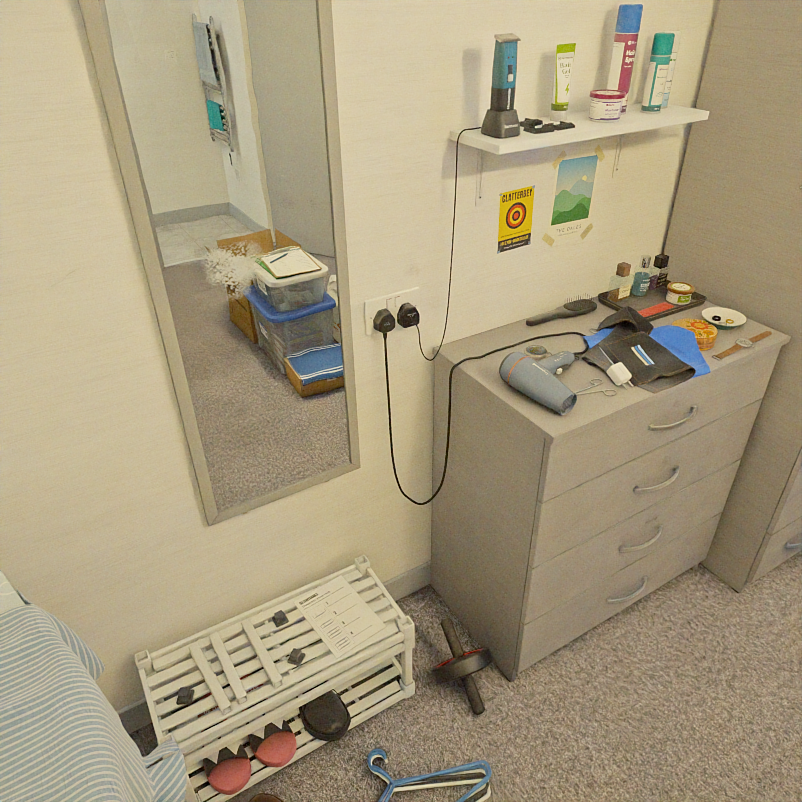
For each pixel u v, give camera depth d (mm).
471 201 1489
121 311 1191
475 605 1856
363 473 1726
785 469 1789
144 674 1526
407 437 1749
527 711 1745
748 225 1671
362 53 1198
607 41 1476
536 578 1564
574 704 1760
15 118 973
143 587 1520
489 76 1360
